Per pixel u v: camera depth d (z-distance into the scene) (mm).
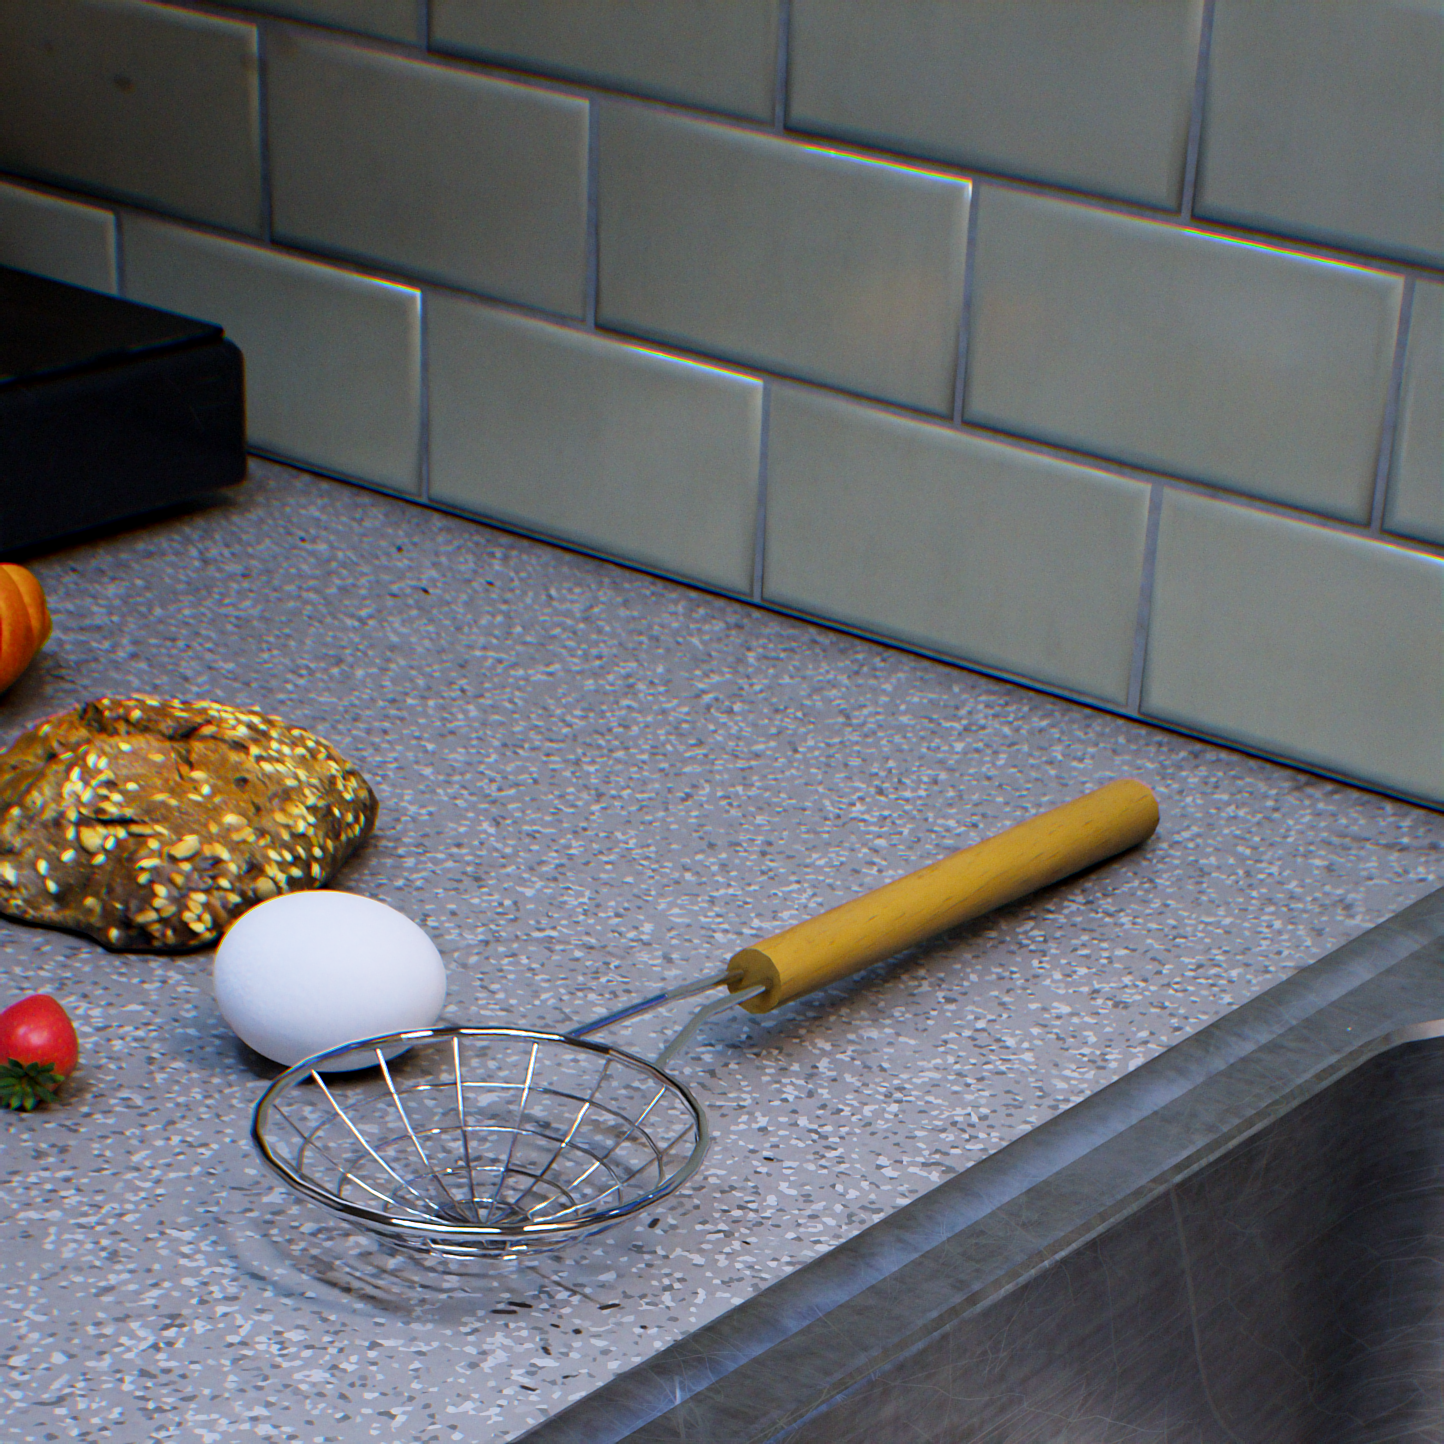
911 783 1060
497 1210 810
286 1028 843
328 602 1170
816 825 1026
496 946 938
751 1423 732
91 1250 783
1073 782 1069
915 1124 862
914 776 1065
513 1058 880
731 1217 814
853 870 999
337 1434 723
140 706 949
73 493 1179
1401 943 969
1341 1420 963
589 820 1019
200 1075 861
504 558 1222
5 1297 762
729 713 1103
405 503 1269
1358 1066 909
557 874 983
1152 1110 871
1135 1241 836
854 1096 873
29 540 1173
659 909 966
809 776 1060
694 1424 730
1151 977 947
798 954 873
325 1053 811
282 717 1076
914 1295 783
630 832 1013
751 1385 745
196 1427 722
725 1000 848
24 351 1174
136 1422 722
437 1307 770
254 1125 777
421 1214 800
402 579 1196
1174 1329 866
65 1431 717
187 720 947
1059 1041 908
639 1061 818
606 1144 842
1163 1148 853
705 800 1038
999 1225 814
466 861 987
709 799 1039
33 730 960
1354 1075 908
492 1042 887
